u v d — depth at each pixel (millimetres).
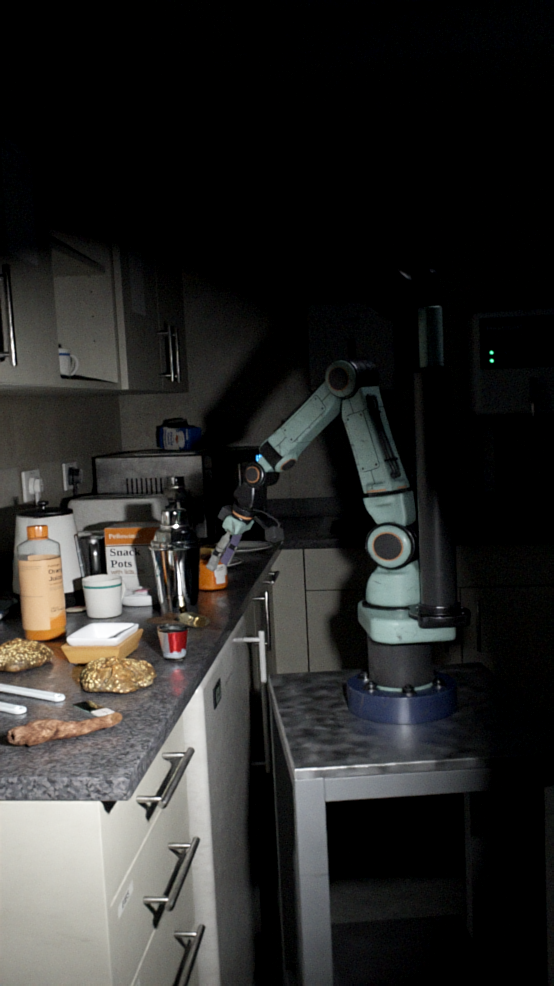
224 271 3483
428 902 2407
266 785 2661
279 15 2795
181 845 1446
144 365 2571
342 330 3333
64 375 2202
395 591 1494
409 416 3473
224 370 3523
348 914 2366
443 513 1406
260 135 3415
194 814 1619
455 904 2392
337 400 1560
